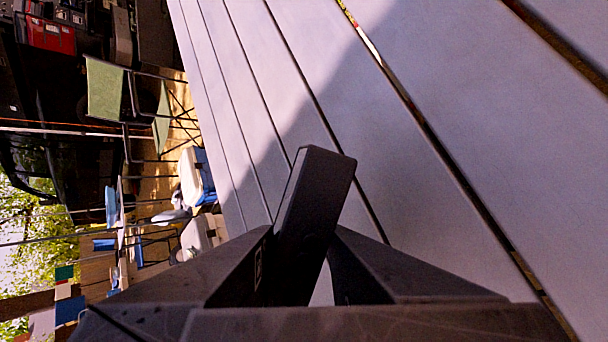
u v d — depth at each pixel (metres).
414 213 0.181
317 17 0.248
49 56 2.521
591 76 0.549
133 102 1.483
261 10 0.325
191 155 1.745
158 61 1.656
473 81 0.150
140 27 1.602
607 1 0.111
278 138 0.310
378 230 0.206
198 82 0.515
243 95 0.370
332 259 0.112
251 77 0.351
